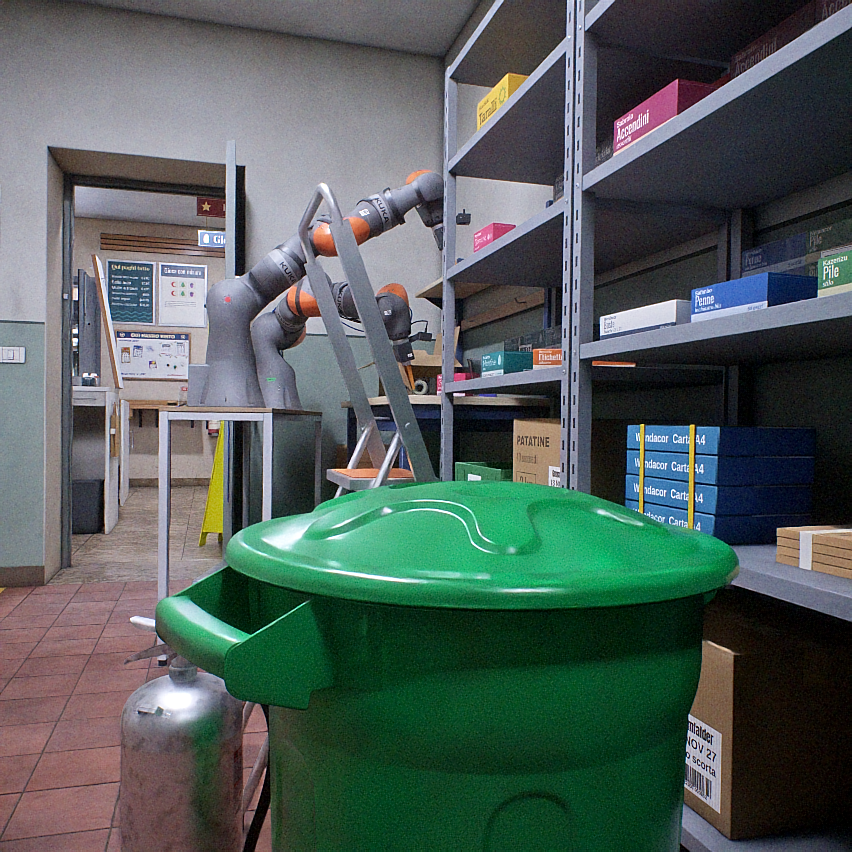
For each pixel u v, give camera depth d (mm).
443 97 4157
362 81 4039
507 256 2192
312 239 2652
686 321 1376
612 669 642
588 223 1637
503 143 2287
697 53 1717
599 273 2423
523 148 2327
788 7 1524
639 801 680
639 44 1680
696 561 688
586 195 1634
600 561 655
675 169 1485
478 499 750
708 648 1283
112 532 5362
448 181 2556
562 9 2122
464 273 2451
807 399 1615
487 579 599
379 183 4073
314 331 3991
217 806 1108
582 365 1638
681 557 704
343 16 3751
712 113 1216
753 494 1345
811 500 1381
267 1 3625
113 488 5546
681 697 703
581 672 631
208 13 3739
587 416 1643
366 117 4048
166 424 2472
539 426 1967
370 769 658
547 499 767
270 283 2630
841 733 1283
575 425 1647
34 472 3638
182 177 4078
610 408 2404
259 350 3339
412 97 4115
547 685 624
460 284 3381
